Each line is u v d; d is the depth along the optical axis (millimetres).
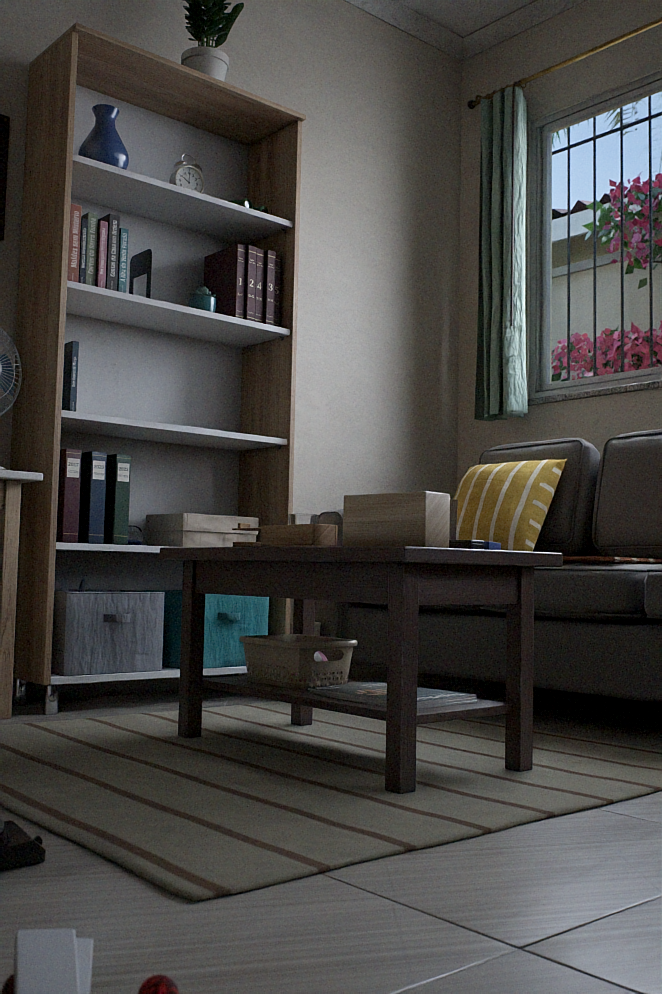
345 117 3699
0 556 2493
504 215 3699
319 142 3609
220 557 2106
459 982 943
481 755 2103
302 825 1495
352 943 1037
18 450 2744
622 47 3547
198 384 3197
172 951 1004
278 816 1547
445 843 1429
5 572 2483
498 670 2709
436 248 3996
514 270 3673
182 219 3098
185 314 2895
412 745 1741
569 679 2533
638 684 2383
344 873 1277
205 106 3082
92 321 2960
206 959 985
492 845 1423
